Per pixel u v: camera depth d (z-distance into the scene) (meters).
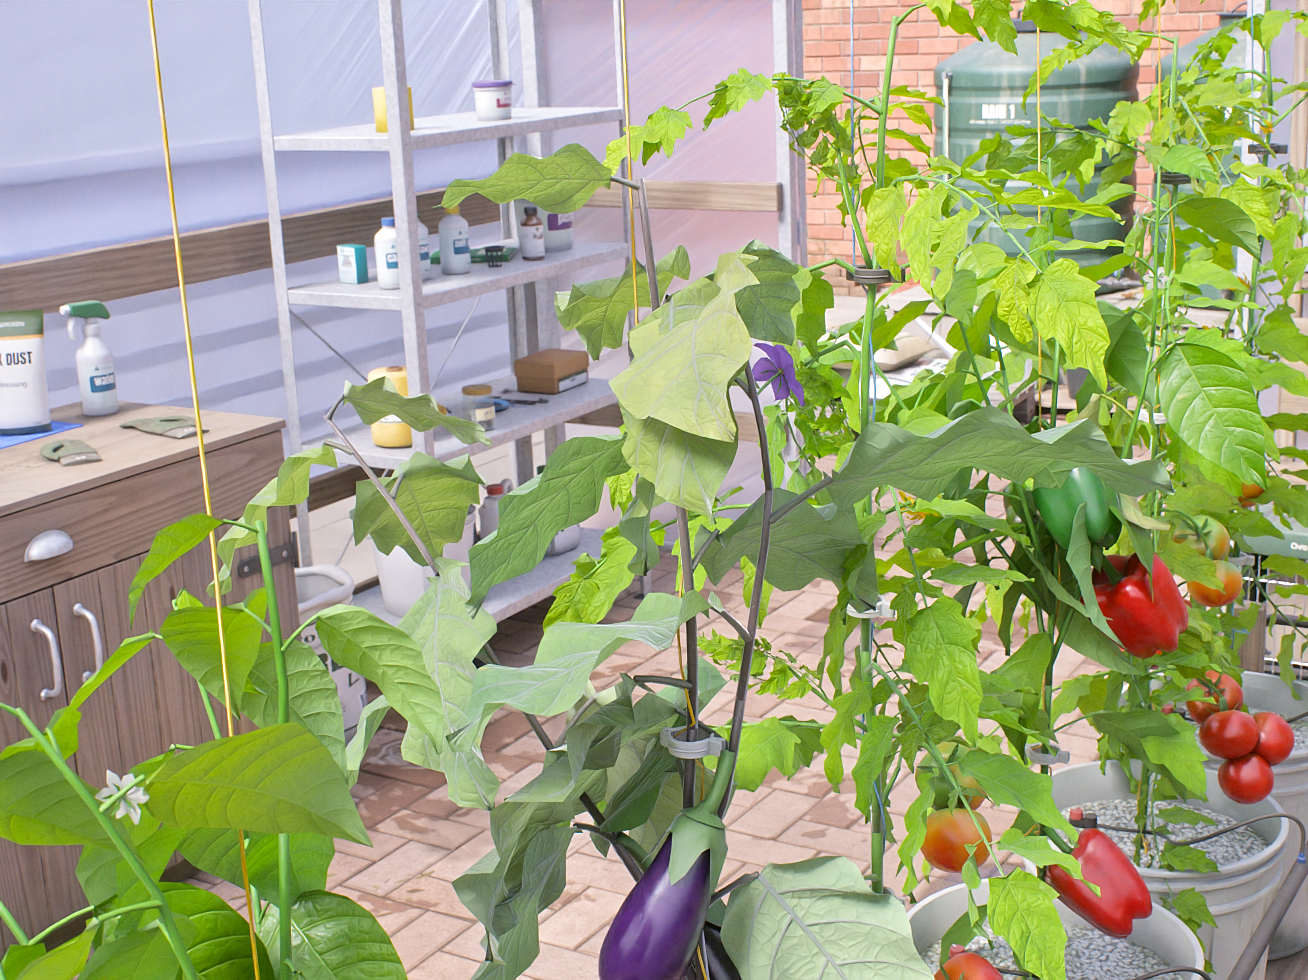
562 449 1.077
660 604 1.112
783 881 1.154
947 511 1.185
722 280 1.007
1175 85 1.851
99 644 3.217
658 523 1.428
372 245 4.731
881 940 1.157
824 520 1.140
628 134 1.048
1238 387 1.543
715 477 0.968
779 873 1.154
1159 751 1.716
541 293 5.468
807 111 1.259
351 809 0.775
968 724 1.130
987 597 2.005
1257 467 1.540
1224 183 6.906
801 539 1.188
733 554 1.173
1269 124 2.092
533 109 4.904
